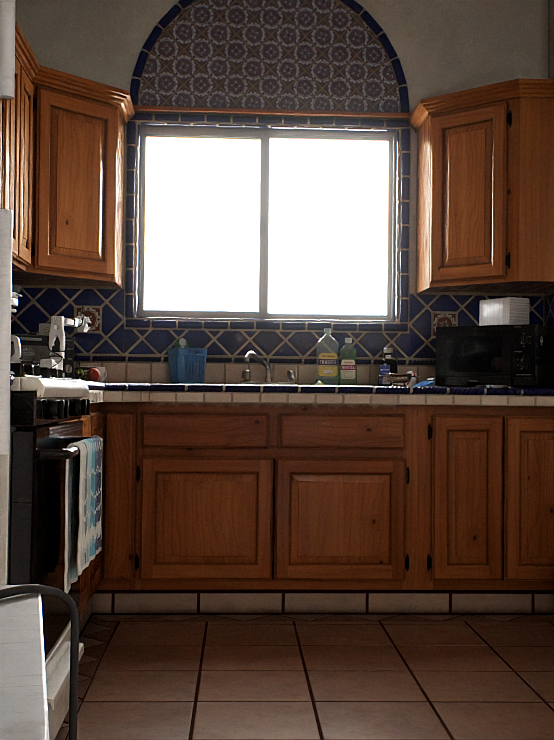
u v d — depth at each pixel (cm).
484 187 441.6
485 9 497.3
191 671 334.7
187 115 486.4
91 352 482.0
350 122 490.5
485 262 441.5
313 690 314.7
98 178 443.8
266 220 494.1
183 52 487.6
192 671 334.8
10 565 220.9
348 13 492.5
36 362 447.9
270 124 489.4
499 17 497.6
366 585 424.9
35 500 220.7
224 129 493.2
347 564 422.9
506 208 436.0
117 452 418.2
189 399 418.9
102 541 416.9
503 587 428.2
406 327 489.8
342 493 423.2
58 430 249.6
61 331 428.4
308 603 424.3
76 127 435.5
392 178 500.2
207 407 422.9
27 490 221.4
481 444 427.2
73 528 251.8
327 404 425.7
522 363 439.6
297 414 423.6
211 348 485.0
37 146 421.7
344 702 302.9
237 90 488.6
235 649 364.1
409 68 494.5
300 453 424.6
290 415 423.2
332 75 491.5
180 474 420.1
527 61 497.9
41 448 227.3
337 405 426.0
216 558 419.9
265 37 489.9
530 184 433.3
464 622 412.6
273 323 486.3
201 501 419.8
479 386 439.6
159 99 486.4
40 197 421.7
